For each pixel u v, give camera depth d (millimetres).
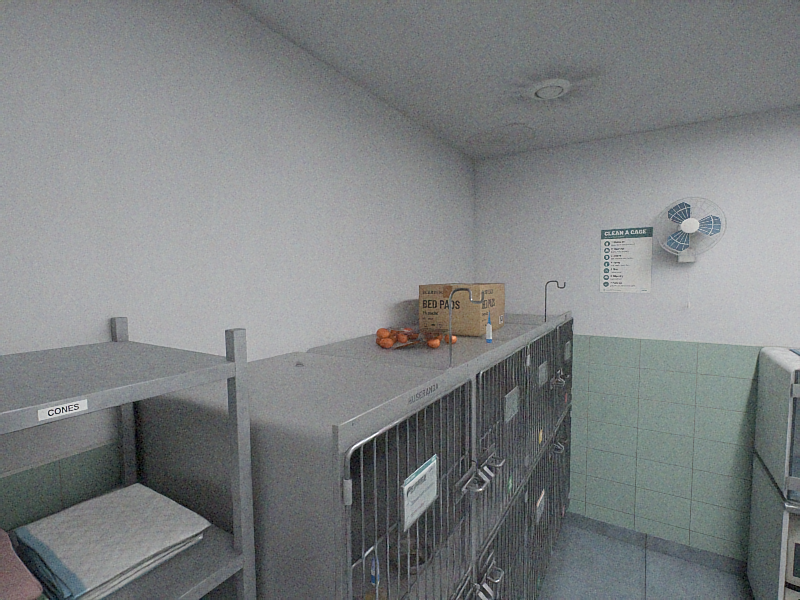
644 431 2587
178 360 765
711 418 2397
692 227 2203
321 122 1639
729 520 2384
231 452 770
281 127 1463
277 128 1448
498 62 1649
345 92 1760
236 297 1324
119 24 1012
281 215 1475
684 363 2449
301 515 738
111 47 999
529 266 2903
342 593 698
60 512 833
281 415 828
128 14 1029
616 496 2701
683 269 2420
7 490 859
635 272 2552
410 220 2272
